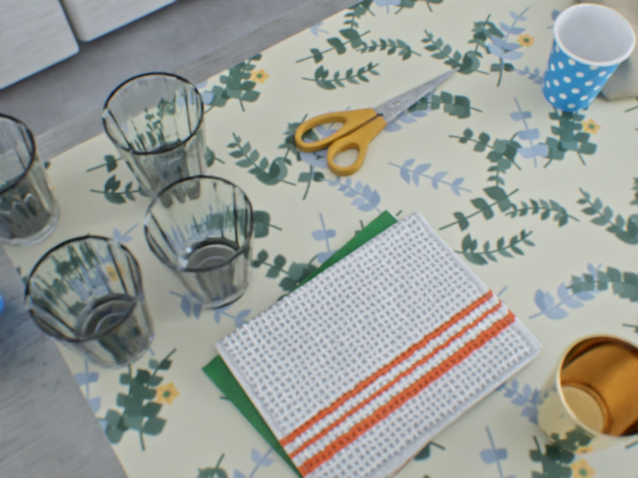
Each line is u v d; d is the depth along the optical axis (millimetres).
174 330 665
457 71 807
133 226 714
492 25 838
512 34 832
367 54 817
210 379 645
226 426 626
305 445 607
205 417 629
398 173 745
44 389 640
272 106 782
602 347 578
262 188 735
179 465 611
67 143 759
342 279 676
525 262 700
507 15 846
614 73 792
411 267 683
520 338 652
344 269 678
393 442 609
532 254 704
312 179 741
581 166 751
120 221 716
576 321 673
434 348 647
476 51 820
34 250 701
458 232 715
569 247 708
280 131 768
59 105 1906
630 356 569
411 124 773
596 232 716
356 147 752
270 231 713
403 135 767
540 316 675
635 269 698
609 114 782
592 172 748
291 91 792
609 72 724
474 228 717
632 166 752
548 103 788
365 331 653
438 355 644
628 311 678
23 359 652
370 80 800
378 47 822
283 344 647
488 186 739
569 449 588
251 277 690
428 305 665
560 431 569
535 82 801
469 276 680
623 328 671
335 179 741
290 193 733
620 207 729
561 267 698
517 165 751
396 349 646
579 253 705
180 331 665
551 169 749
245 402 628
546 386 578
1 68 1825
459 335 653
